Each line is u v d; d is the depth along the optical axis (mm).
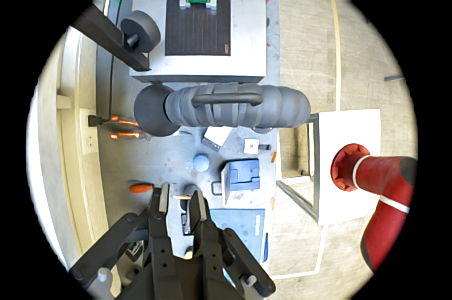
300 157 1345
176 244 549
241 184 512
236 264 126
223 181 407
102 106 479
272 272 1479
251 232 554
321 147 649
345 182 643
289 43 1223
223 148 515
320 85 1277
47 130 104
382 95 1315
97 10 181
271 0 463
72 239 122
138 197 521
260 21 394
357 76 1282
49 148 106
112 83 472
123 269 554
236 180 509
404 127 1368
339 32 1227
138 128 494
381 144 1373
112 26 225
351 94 1299
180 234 545
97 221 469
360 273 1570
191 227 153
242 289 111
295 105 193
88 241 439
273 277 1488
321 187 672
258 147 513
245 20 392
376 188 491
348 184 635
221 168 523
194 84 486
